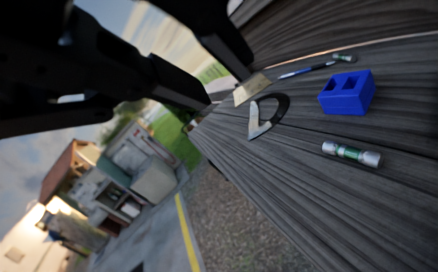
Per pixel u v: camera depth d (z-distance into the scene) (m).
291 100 0.262
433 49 0.104
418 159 0.078
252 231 1.064
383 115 0.122
